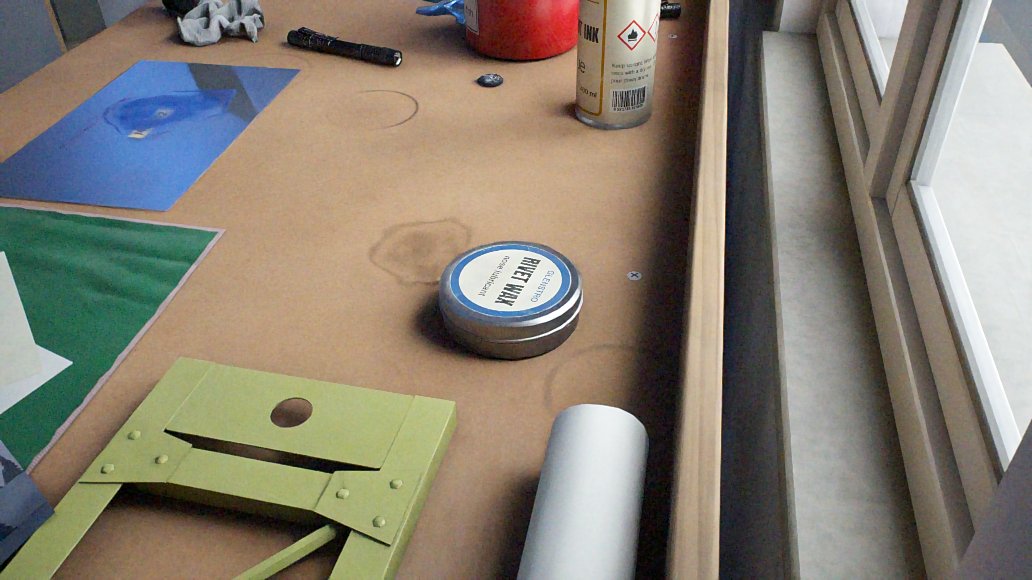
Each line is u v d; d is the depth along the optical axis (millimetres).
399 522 379
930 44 608
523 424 448
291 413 458
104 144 709
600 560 329
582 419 387
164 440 421
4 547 383
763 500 782
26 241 595
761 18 1411
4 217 621
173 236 597
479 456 431
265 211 623
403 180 655
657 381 472
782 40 1075
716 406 373
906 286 601
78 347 503
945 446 483
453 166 670
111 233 602
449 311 488
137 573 380
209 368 464
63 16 3268
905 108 647
